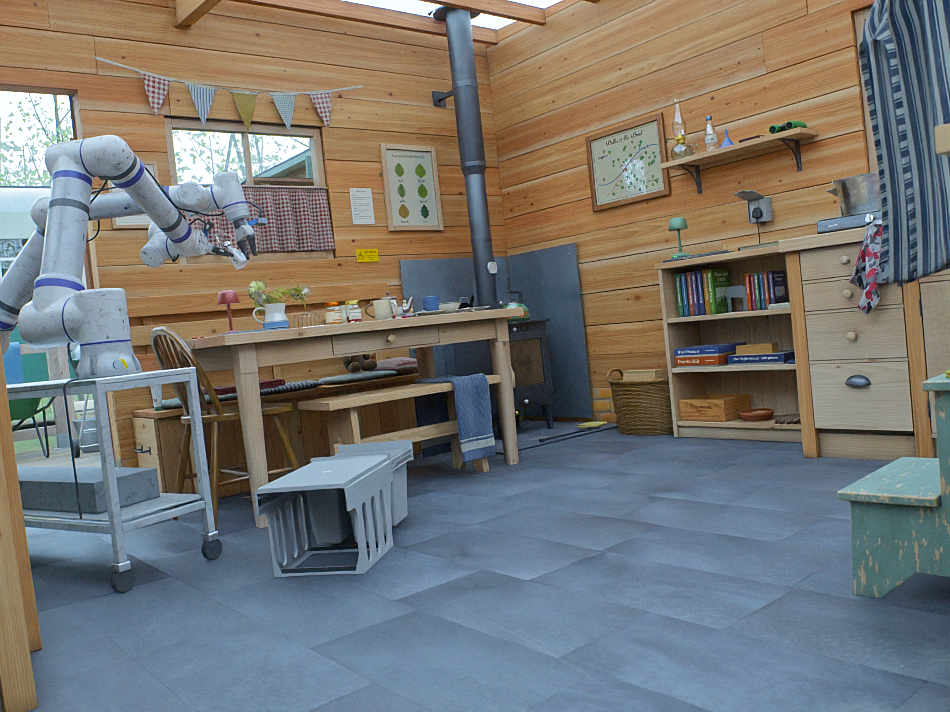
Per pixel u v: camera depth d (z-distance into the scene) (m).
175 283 4.083
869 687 1.378
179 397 3.433
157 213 3.072
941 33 1.405
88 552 3.003
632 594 1.973
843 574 1.943
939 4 1.403
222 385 4.219
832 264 3.181
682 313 4.196
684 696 1.426
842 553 2.097
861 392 3.145
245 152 4.387
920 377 2.966
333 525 2.663
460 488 3.498
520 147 5.289
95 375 2.559
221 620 2.093
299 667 1.737
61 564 2.858
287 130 4.534
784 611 1.759
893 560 1.735
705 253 4.059
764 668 1.498
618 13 4.562
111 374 2.571
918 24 1.495
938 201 1.447
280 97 4.448
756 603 1.824
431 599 2.095
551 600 1.993
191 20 4.072
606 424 4.901
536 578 2.176
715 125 4.166
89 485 2.571
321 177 4.660
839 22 3.613
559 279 5.100
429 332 3.663
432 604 2.056
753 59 3.961
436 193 5.108
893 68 1.465
